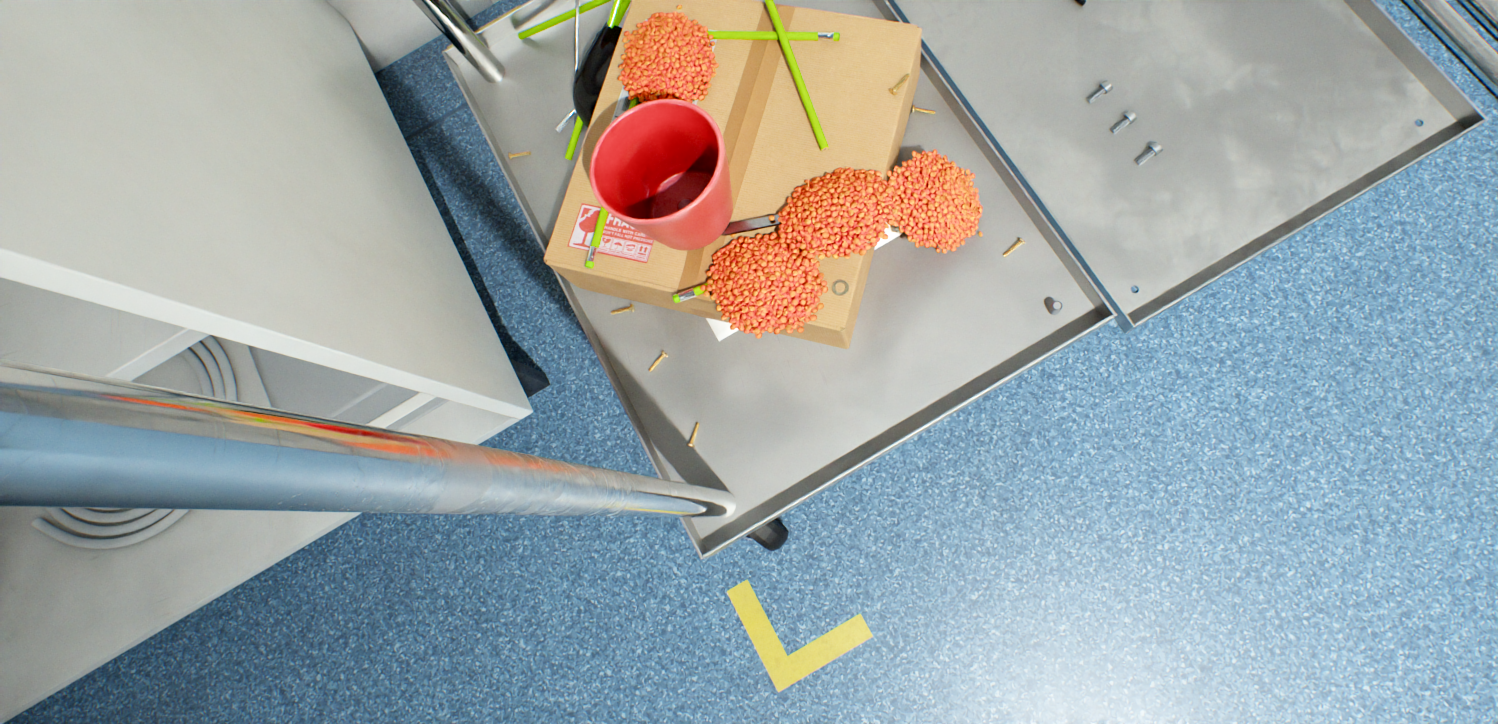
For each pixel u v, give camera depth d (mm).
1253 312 819
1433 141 833
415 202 811
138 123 450
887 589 801
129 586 794
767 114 715
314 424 199
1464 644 726
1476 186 819
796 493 715
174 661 880
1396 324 798
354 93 820
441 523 877
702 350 757
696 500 573
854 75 713
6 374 129
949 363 724
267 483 181
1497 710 711
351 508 218
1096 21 913
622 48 751
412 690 839
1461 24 836
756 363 748
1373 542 755
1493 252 802
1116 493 795
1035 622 777
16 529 825
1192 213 848
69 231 359
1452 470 761
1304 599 752
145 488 153
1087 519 793
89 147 402
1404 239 816
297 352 491
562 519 861
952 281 742
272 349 475
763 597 815
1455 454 764
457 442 271
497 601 849
